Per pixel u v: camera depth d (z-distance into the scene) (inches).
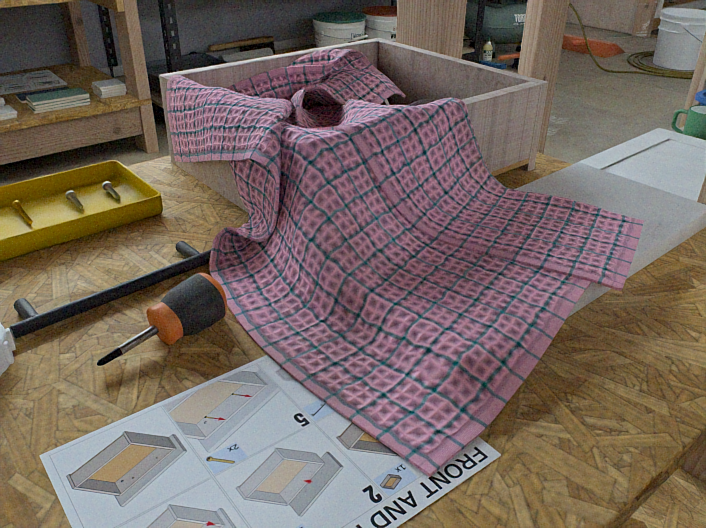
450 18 31.30
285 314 18.06
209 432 14.30
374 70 30.86
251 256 20.54
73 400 15.15
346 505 12.68
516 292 17.81
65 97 71.85
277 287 19.08
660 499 27.50
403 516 12.48
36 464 13.49
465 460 13.70
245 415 14.76
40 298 18.76
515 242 20.09
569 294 17.76
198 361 16.42
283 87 28.72
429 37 32.27
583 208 21.87
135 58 73.05
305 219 18.61
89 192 24.82
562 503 12.81
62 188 24.93
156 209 23.17
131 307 18.43
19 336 17.05
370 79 29.21
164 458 13.64
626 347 17.12
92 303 18.14
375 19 99.86
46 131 70.44
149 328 16.62
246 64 27.69
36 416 14.69
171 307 16.71
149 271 20.11
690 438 14.35
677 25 113.83
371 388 15.45
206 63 95.43
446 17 31.12
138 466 13.45
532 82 25.57
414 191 21.10
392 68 31.65
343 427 14.48
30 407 14.93
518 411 15.01
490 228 20.87
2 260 20.43
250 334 17.26
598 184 24.45
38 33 87.32
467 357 15.36
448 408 14.77
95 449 13.83
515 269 18.86
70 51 89.06
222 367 16.23
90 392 15.39
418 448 13.85
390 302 17.14
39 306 18.42
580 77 111.78
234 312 18.12
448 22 31.33
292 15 111.38
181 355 16.61
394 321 16.74
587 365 16.47
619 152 61.68
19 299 18.02
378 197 20.05
